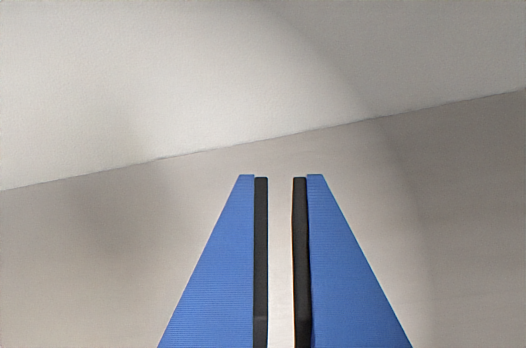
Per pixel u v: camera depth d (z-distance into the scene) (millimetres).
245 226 181
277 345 337
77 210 407
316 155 371
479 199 334
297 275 174
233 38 297
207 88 311
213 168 388
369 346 159
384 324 162
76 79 318
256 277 174
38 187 423
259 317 168
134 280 376
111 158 339
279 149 380
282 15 288
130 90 317
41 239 407
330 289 169
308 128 316
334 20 286
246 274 173
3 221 421
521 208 326
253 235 180
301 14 287
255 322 169
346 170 362
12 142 342
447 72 292
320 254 175
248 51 299
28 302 392
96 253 391
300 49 295
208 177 387
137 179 402
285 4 286
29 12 303
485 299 315
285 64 300
